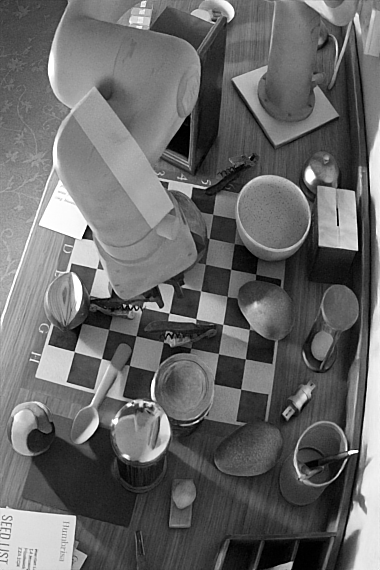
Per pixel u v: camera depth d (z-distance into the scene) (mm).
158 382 766
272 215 965
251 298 850
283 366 838
